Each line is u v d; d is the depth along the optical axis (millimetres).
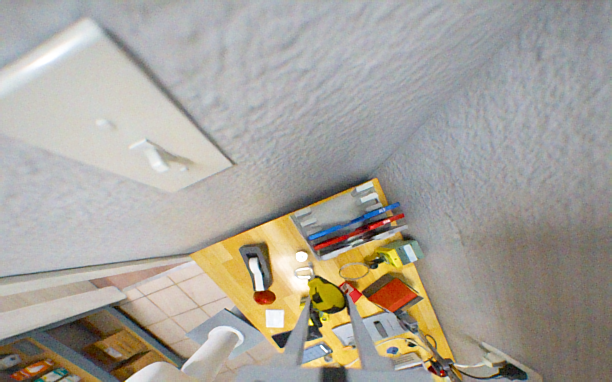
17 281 228
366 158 310
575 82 132
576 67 128
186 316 1532
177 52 74
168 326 1567
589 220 165
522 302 278
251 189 250
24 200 119
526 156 179
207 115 109
